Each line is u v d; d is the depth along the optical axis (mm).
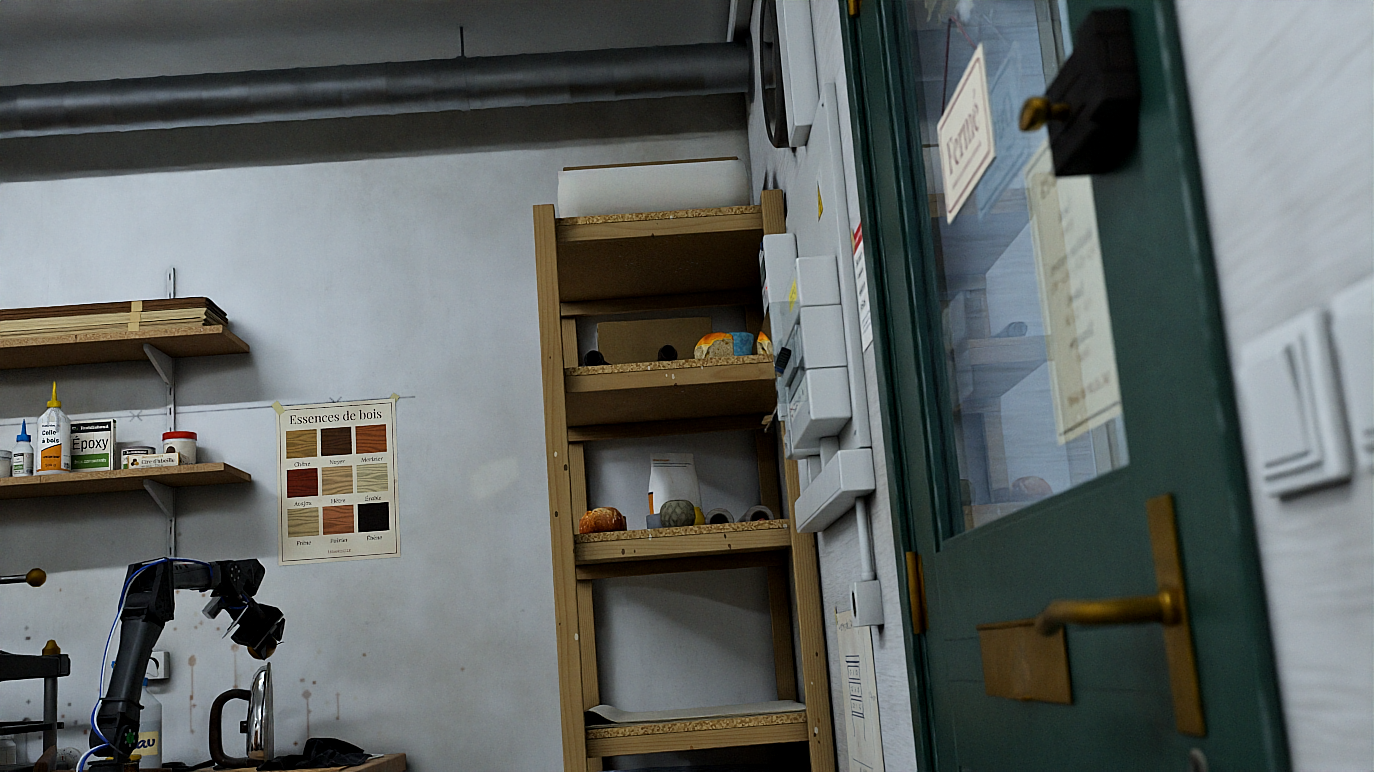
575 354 3450
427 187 3583
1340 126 621
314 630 3359
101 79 3548
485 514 3422
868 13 1778
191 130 3600
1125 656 965
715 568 3333
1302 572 687
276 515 3411
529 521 3421
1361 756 641
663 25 3488
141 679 2638
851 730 2395
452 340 3506
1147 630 918
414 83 3320
